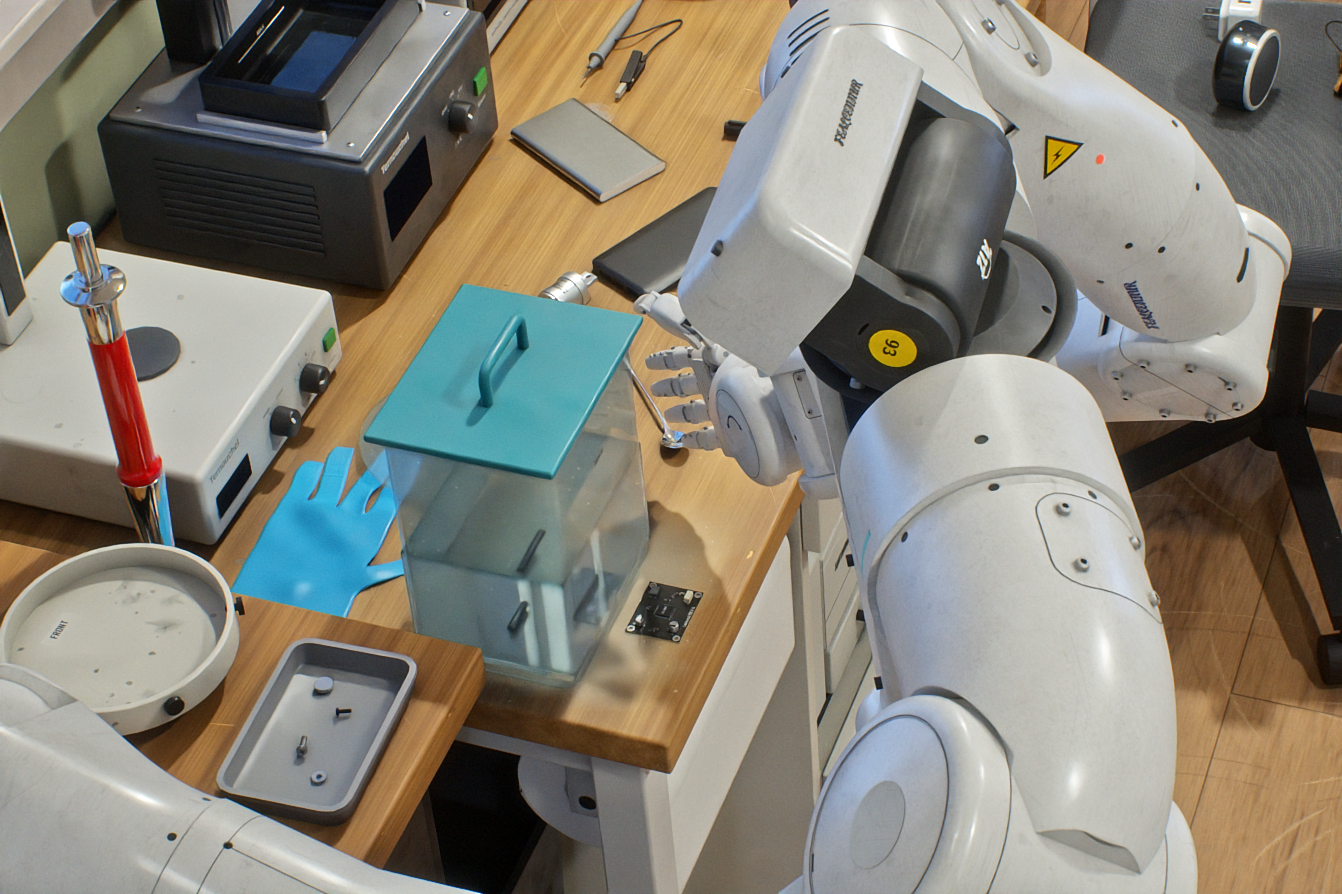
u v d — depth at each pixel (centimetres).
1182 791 281.9
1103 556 98.4
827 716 249.7
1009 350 108.5
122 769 119.8
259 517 208.9
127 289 217.9
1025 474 100.6
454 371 187.4
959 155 109.2
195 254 231.1
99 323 186.9
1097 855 93.9
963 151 109.4
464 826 255.7
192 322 214.3
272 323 213.6
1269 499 312.0
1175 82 288.5
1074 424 103.4
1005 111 129.0
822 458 172.2
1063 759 93.2
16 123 225.4
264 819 119.8
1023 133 130.3
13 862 117.2
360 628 186.8
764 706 225.3
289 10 232.9
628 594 200.3
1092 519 99.8
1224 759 284.6
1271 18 295.8
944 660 96.6
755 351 106.8
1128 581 98.3
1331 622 288.4
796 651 232.4
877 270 104.2
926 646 97.8
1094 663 94.9
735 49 249.9
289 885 116.5
